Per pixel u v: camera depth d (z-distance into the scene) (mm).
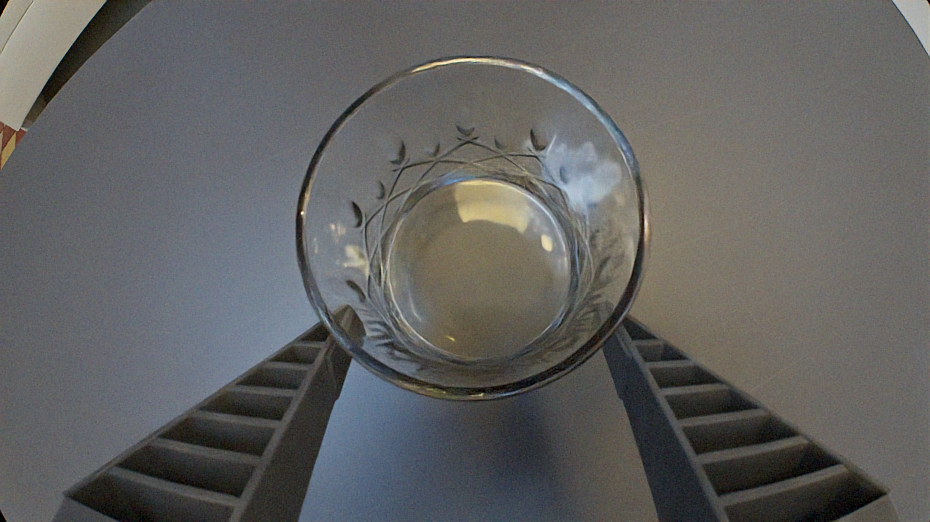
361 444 186
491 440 184
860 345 178
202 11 232
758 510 58
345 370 113
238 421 77
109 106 226
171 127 218
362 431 187
